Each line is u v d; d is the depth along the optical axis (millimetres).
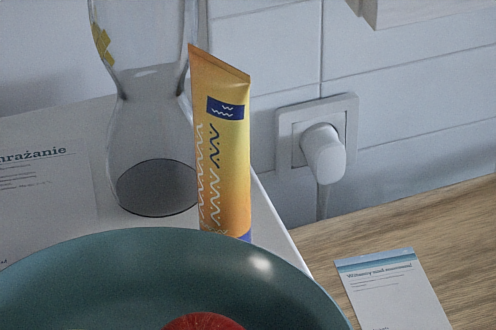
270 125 1127
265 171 1163
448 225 1112
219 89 718
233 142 735
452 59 1154
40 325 742
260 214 870
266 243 847
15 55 998
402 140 1199
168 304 762
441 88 1172
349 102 1127
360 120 1162
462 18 1127
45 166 915
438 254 1083
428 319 1020
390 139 1191
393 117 1174
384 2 669
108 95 987
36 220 868
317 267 1073
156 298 762
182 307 761
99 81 1041
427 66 1149
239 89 711
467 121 1211
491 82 1190
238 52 1064
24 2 971
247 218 784
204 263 749
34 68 1011
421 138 1204
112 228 862
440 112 1191
